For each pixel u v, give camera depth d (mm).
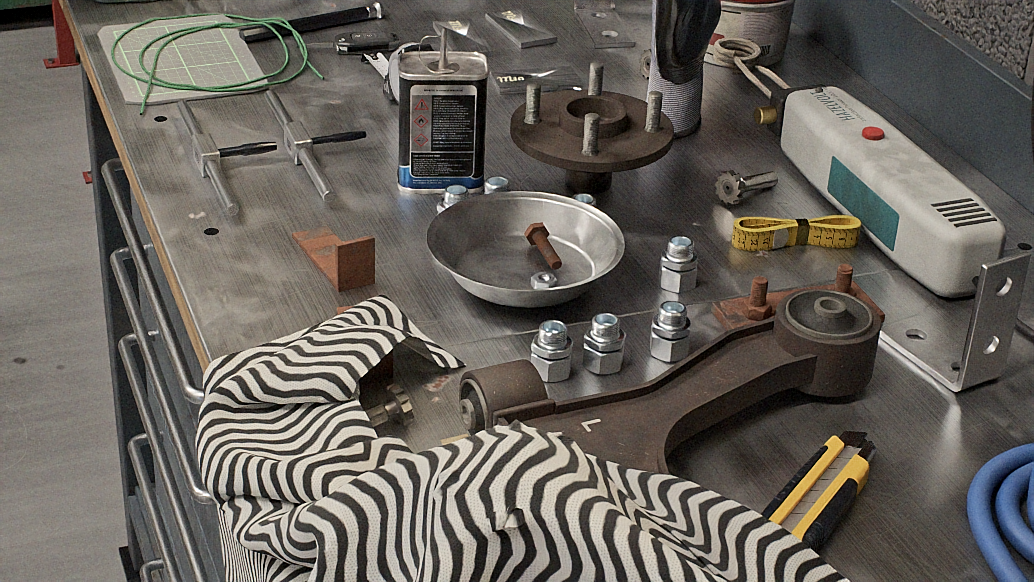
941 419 1205
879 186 1378
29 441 2625
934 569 1070
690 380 1172
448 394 1209
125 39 1688
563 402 1132
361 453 1095
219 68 1639
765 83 1665
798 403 1215
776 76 1599
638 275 1354
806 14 1769
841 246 1401
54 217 3201
